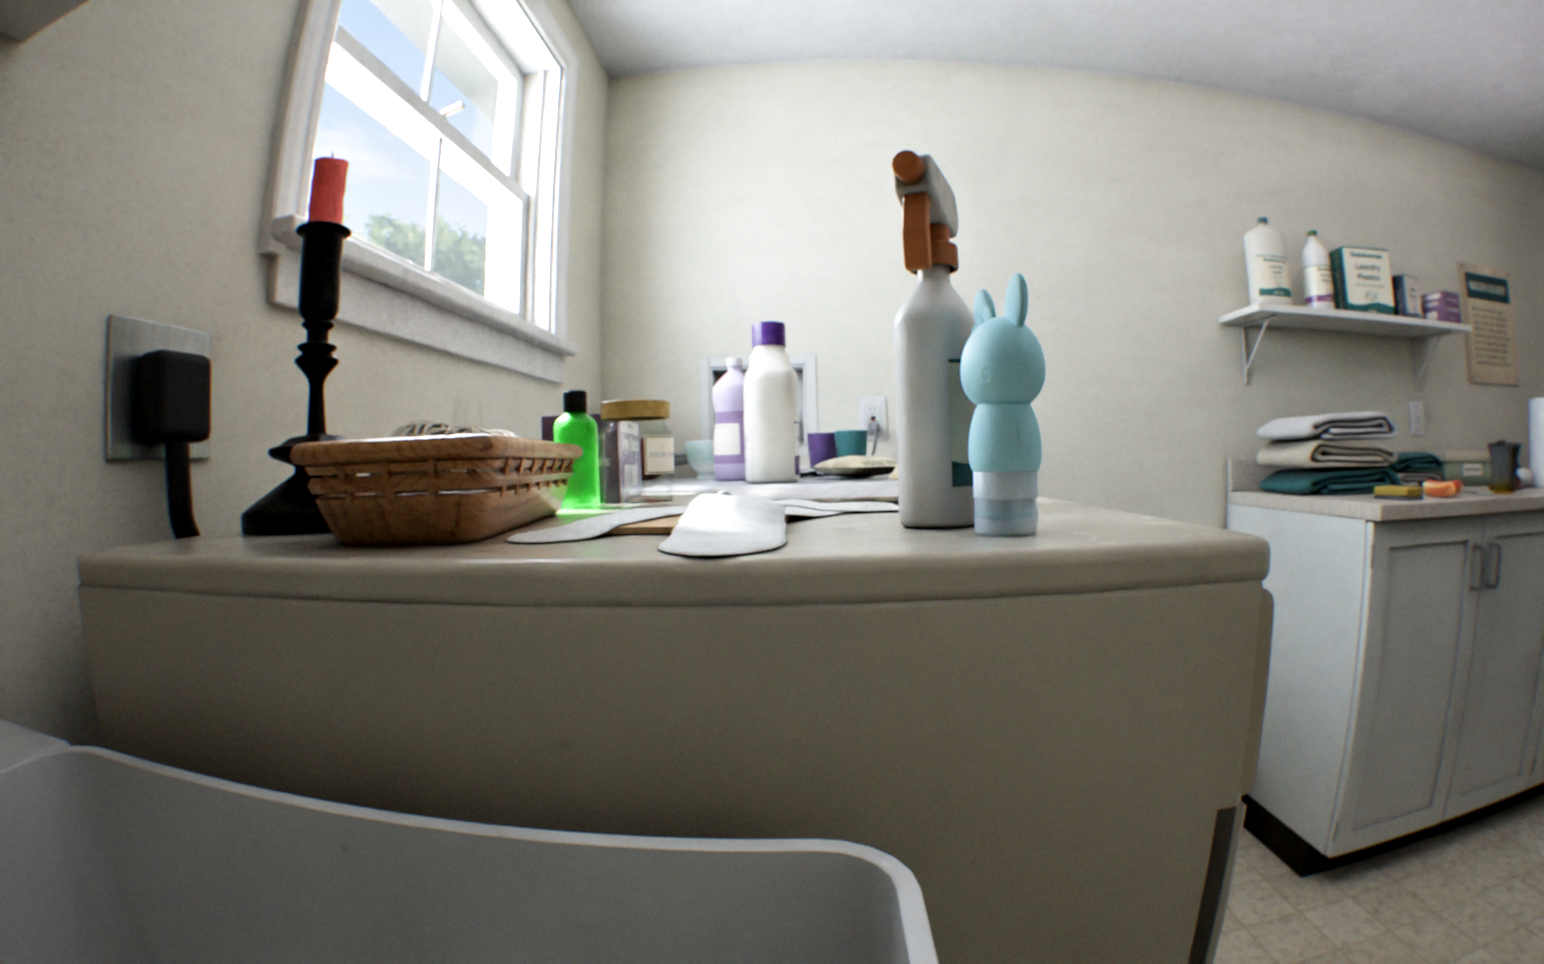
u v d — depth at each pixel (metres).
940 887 0.297
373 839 0.235
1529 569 1.156
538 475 0.454
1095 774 0.294
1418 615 1.163
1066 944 0.299
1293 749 1.373
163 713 0.299
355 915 0.234
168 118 0.397
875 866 0.222
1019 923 0.298
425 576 0.294
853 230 1.720
